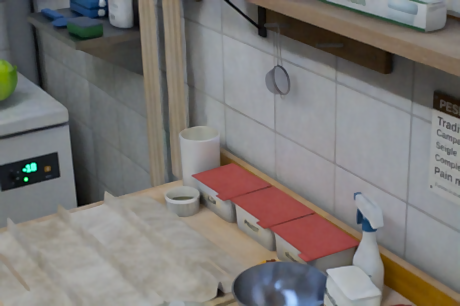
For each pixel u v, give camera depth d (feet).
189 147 7.999
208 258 6.999
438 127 5.876
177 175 9.052
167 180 9.802
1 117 10.456
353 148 6.762
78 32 9.051
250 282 6.321
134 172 10.555
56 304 6.451
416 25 4.837
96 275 6.804
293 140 7.453
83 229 7.269
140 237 7.325
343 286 5.397
